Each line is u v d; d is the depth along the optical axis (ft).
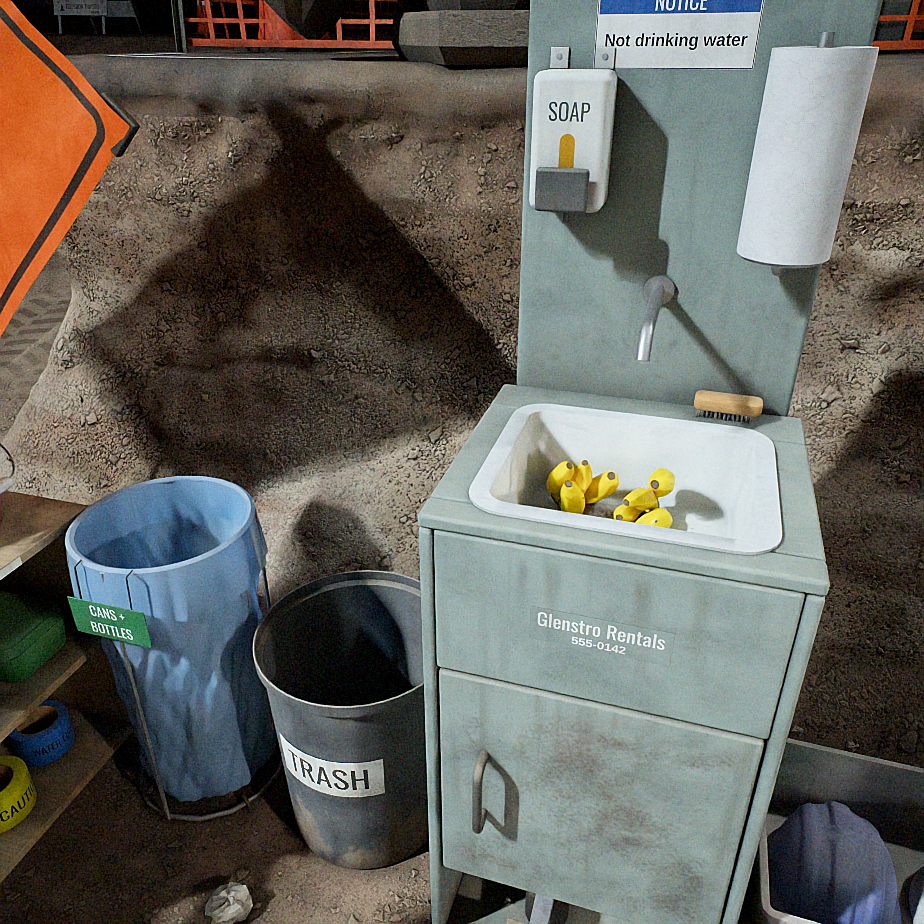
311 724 4.286
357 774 4.440
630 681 3.140
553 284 3.892
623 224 3.662
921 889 4.427
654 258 3.692
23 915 4.702
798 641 2.829
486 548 3.045
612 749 3.342
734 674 2.974
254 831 5.166
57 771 5.312
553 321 3.981
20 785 4.928
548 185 3.357
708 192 3.493
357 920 4.655
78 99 4.151
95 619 4.383
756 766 3.153
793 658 2.870
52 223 4.570
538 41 3.417
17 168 4.464
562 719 3.348
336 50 9.082
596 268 3.793
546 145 3.369
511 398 4.038
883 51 7.366
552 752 3.458
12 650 4.724
